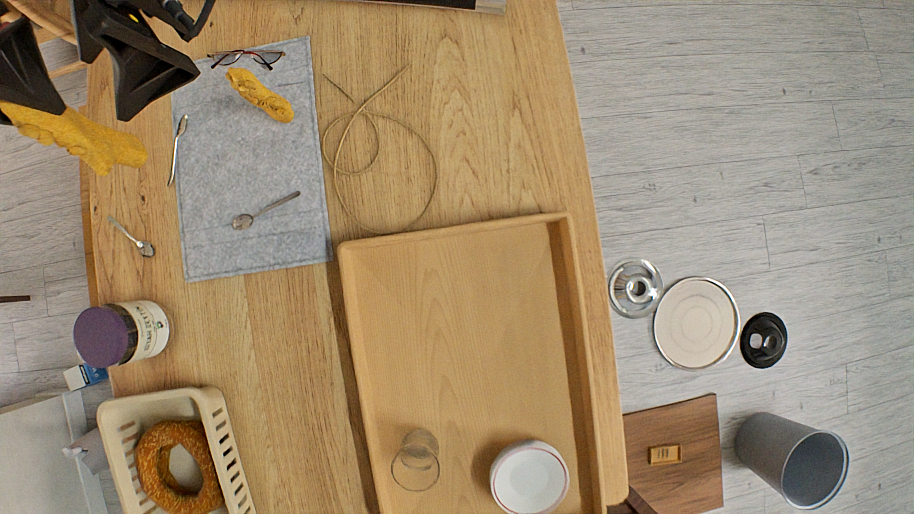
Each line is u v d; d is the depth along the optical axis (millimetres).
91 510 1310
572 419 639
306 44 654
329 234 648
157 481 594
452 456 639
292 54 653
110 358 523
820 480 1168
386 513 602
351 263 641
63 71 1223
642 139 1407
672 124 1408
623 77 1411
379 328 642
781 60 1412
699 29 1414
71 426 1315
